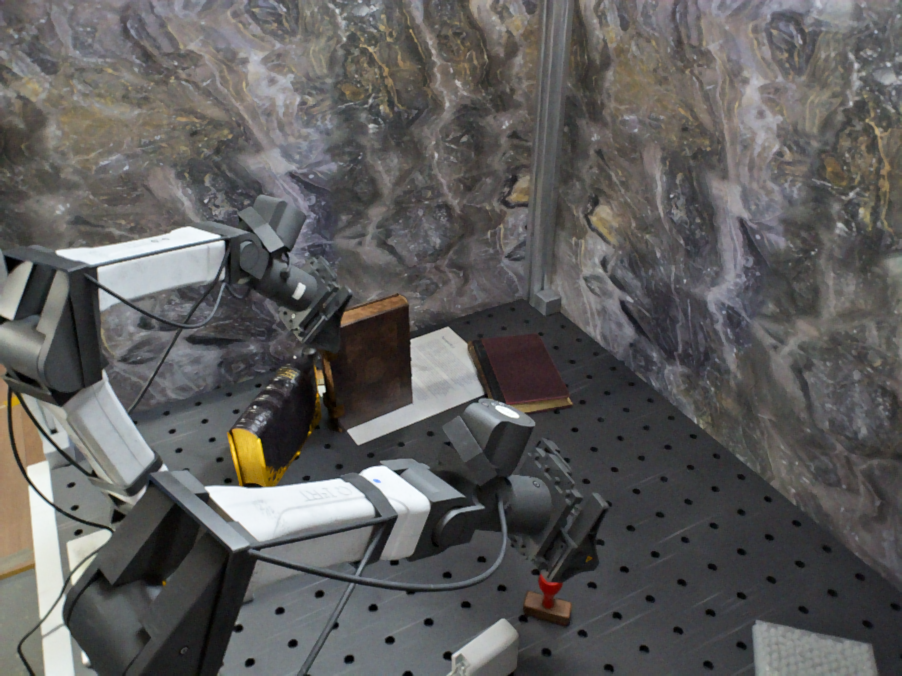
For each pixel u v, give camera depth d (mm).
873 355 889
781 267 975
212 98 1048
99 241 1075
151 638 428
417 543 606
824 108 858
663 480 1123
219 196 1125
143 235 1101
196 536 492
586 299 1399
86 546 1003
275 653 884
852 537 993
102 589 463
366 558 528
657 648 885
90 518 1058
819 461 1007
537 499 723
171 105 1027
